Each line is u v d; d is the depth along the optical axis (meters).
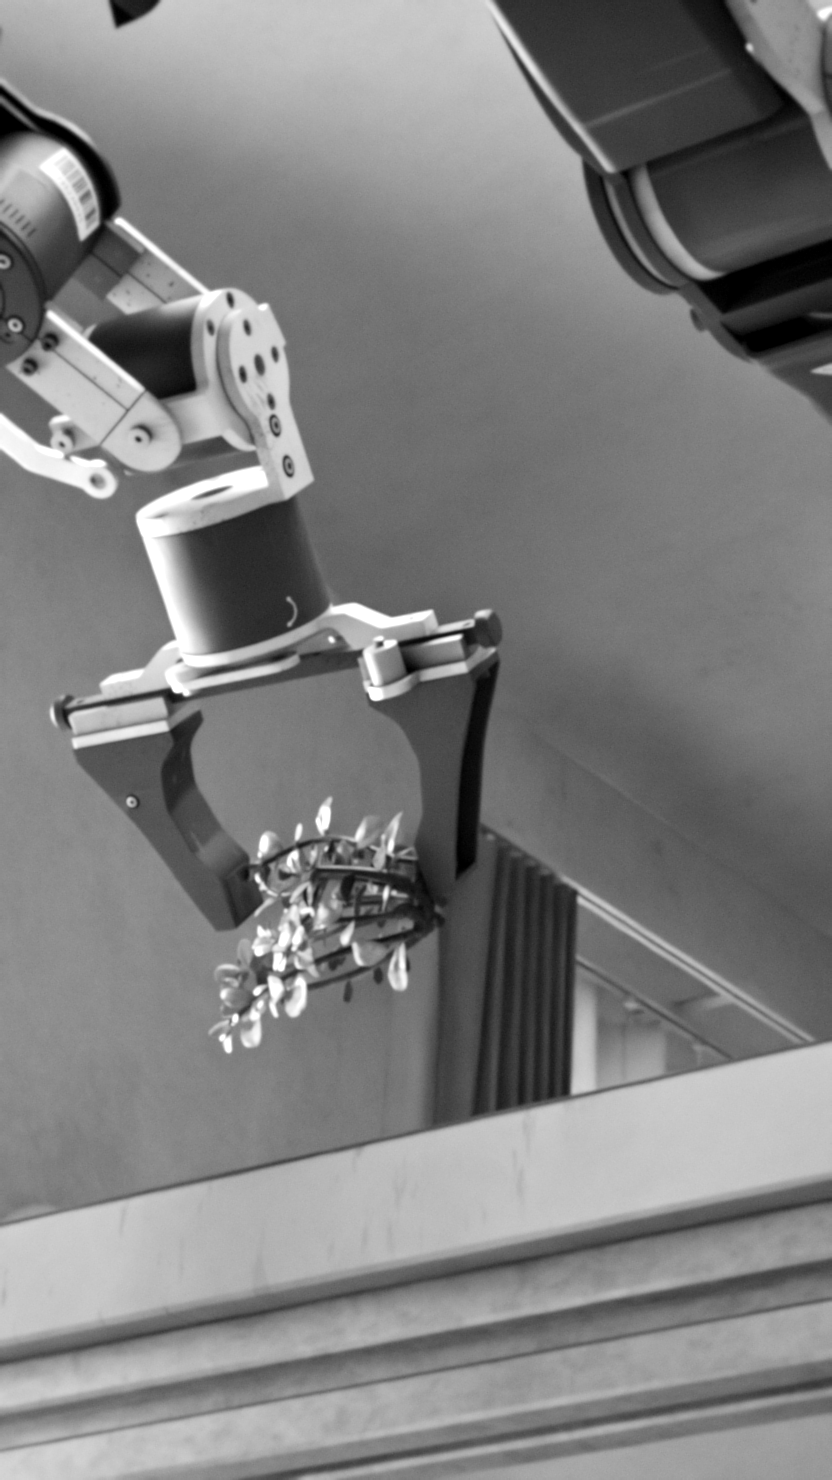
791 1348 0.902
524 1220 0.948
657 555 3.916
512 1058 3.727
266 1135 3.694
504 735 4.215
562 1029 3.800
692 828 4.472
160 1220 1.017
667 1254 0.932
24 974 3.455
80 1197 3.447
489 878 3.767
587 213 3.389
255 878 1.458
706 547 3.898
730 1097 0.926
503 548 3.914
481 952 3.731
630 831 4.389
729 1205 0.920
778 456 3.738
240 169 3.349
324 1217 0.985
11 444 1.388
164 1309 1.005
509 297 3.510
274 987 1.417
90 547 3.681
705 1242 0.927
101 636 3.663
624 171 1.076
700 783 4.368
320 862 1.409
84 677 3.627
